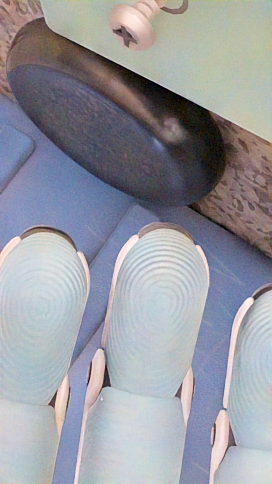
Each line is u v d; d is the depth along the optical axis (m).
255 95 0.195
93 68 0.267
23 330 0.143
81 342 0.306
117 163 0.298
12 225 0.328
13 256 0.143
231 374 0.155
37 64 0.278
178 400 0.159
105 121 0.283
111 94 0.267
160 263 0.149
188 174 0.275
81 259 0.147
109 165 0.302
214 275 0.318
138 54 0.209
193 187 0.280
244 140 0.283
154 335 0.151
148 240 0.152
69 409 0.301
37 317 0.142
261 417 0.152
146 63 0.210
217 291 0.316
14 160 0.332
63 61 0.271
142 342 0.152
